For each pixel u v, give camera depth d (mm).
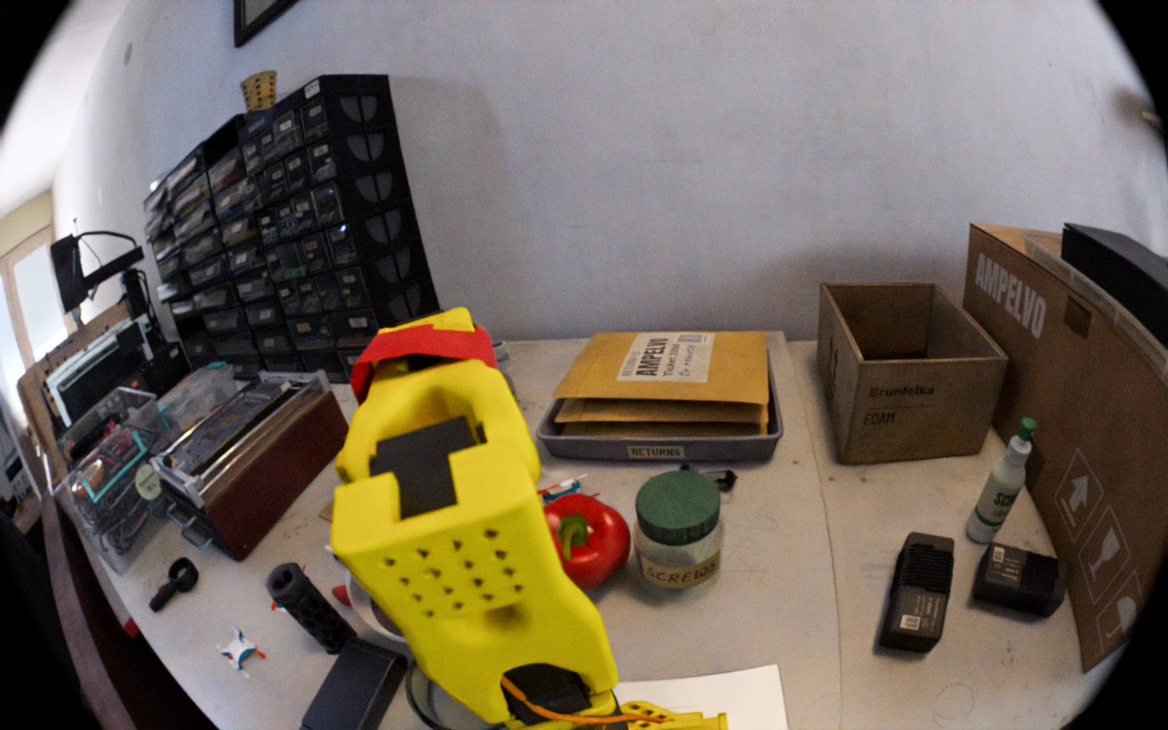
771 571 328
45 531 281
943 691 173
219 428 472
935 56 436
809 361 650
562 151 691
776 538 359
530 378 713
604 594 344
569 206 733
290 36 669
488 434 124
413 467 113
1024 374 332
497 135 702
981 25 360
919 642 210
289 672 262
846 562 330
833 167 589
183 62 738
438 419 176
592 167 693
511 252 797
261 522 432
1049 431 269
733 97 585
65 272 637
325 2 620
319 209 644
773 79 553
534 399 654
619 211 716
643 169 675
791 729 194
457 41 632
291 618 323
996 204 507
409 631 99
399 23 629
